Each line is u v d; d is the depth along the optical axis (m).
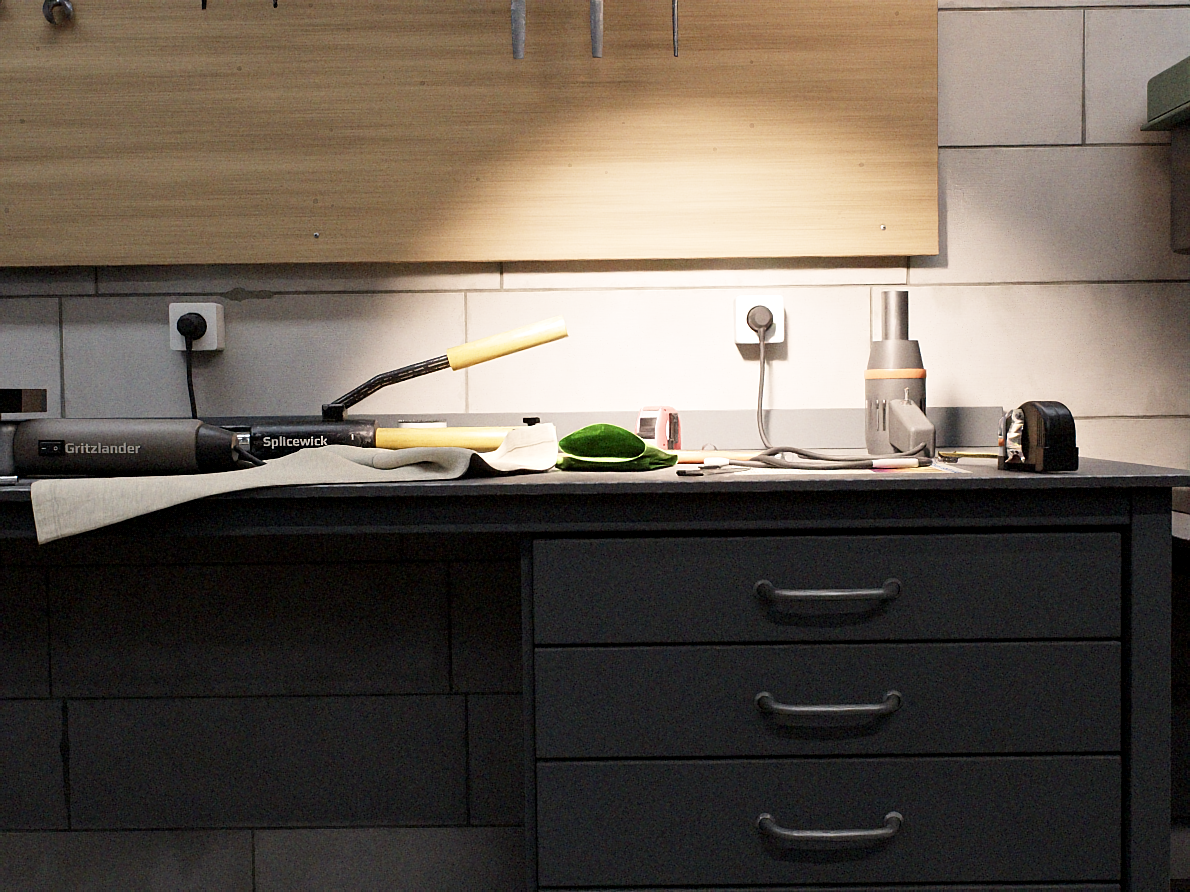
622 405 1.954
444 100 1.902
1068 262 1.944
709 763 1.318
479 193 1.907
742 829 1.320
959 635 1.311
